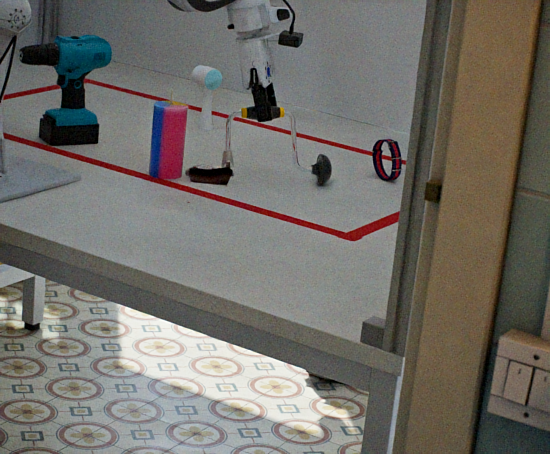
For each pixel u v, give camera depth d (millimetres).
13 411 3886
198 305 2497
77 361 4233
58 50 3178
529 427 1391
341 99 3724
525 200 1344
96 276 2623
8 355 4223
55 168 3033
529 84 1311
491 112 1325
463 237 1366
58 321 4500
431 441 1431
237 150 3340
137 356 4310
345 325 2400
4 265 4274
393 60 3620
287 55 3784
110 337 4423
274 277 2581
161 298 2551
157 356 4324
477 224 1356
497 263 1356
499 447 1412
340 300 2505
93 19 4106
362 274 2639
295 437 3908
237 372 4272
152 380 4162
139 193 2965
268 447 3837
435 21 2155
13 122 3385
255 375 4265
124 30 4055
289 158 3319
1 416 3850
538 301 1358
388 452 2366
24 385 4044
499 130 1325
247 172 3181
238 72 3877
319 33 3719
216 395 4110
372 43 3642
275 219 2891
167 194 2977
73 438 3775
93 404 3976
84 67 3221
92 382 4109
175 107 3041
